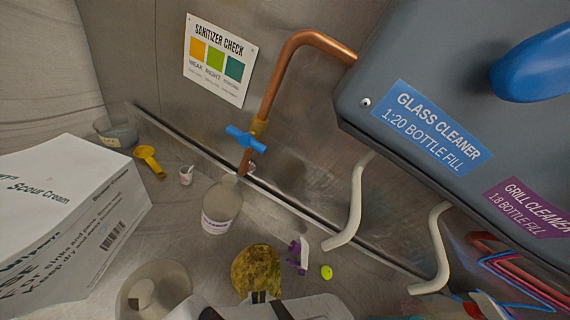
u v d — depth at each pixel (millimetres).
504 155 99
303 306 136
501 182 109
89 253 163
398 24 88
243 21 218
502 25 66
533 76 58
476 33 73
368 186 306
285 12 195
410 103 109
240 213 417
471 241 246
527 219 115
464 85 90
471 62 81
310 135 289
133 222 262
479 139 102
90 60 392
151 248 265
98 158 185
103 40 333
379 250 412
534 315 349
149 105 408
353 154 280
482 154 106
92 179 163
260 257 262
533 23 62
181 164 444
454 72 88
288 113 280
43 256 109
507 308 316
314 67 223
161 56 303
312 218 429
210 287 265
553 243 119
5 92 279
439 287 146
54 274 122
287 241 415
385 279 451
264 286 232
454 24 75
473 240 236
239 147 372
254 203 447
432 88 99
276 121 297
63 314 151
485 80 83
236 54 245
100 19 298
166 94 360
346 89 125
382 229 361
